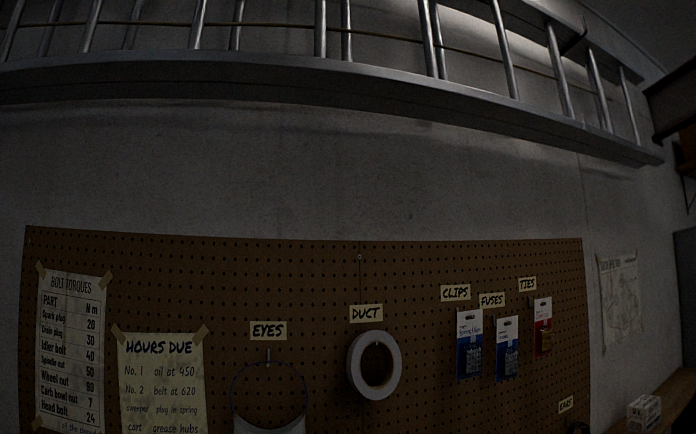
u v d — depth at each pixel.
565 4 1.302
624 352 0.976
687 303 1.140
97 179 0.630
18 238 0.537
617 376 0.942
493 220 0.892
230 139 0.739
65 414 0.467
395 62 0.906
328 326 0.664
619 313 0.995
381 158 0.832
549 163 1.013
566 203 1.003
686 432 0.797
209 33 0.775
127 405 0.517
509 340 0.708
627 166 1.131
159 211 0.662
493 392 0.732
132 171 0.659
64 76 0.523
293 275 0.666
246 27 0.806
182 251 0.613
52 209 0.581
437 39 0.867
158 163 0.681
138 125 0.682
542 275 0.843
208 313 0.605
